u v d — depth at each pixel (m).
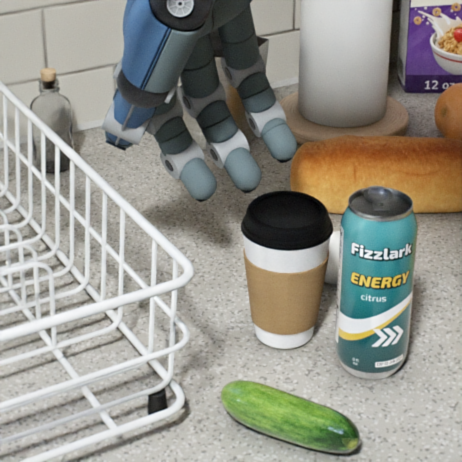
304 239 0.778
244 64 0.849
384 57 1.147
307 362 0.814
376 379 0.797
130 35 0.723
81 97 1.170
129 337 0.799
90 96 1.175
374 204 0.758
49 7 1.112
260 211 0.802
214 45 1.172
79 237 0.974
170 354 0.741
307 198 0.817
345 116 1.151
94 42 1.154
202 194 0.846
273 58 1.285
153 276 0.747
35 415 0.753
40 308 0.872
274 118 0.867
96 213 1.014
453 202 1.013
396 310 0.769
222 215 1.015
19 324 0.851
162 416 0.720
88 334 0.801
